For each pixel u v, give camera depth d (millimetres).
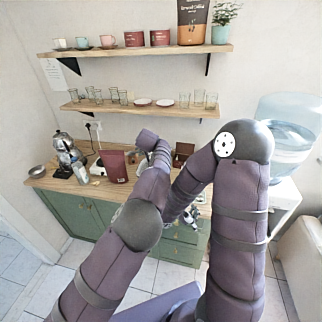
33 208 1227
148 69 936
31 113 1134
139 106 922
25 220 1164
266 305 1199
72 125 1336
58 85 1138
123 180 1024
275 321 1131
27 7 893
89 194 986
